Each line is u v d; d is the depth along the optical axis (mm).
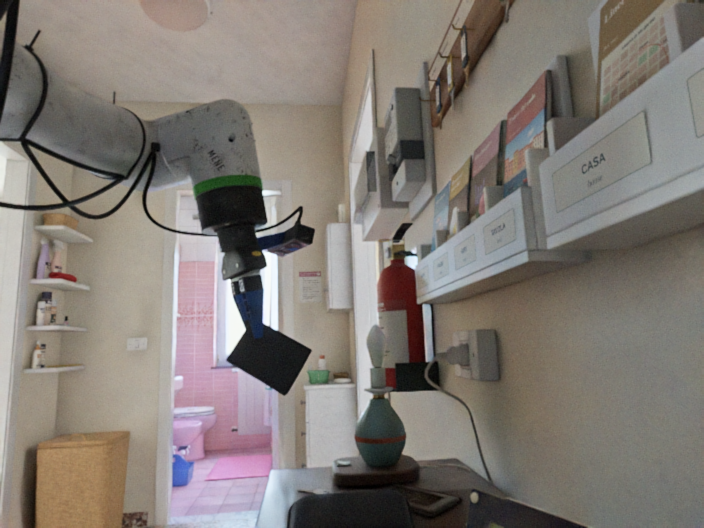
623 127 306
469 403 831
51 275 2595
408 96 1076
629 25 371
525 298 612
